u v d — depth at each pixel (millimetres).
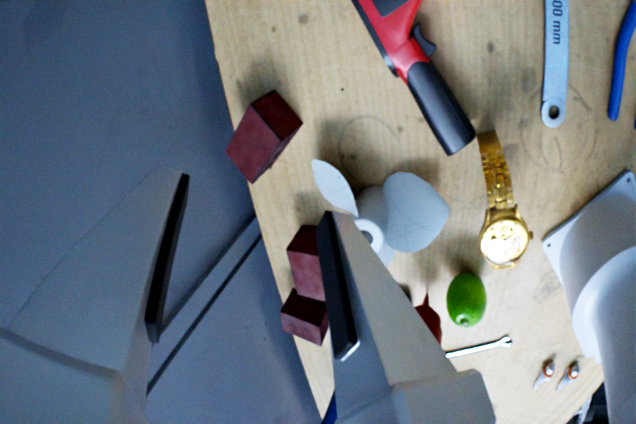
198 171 362
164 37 280
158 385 298
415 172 285
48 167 178
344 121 292
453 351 393
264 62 296
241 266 450
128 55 241
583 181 200
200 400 380
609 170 179
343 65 262
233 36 294
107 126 233
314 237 364
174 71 303
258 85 314
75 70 189
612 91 145
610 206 177
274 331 579
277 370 601
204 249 384
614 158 171
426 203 268
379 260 65
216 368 415
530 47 177
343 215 74
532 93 194
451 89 229
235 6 273
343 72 266
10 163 140
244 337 483
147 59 265
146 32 256
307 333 444
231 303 446
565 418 357
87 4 182
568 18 143
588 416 1122
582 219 205
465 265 311
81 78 197
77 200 210
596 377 283
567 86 174
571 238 215
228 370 444
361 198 304
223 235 419
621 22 116
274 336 581
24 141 151
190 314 351
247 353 493
